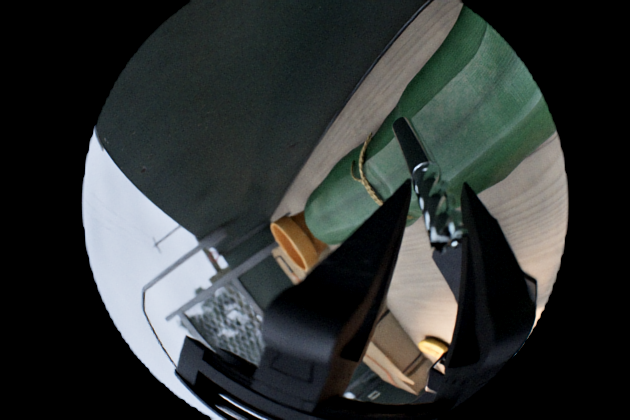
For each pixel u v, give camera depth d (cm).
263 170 40.4
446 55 10.9
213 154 22.9
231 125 20.4
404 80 24.3
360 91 31.0
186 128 15.4
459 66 10.3
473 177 14.3
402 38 20.2
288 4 9.6
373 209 25.4
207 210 37.8
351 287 6.0
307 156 51.9
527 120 7.8
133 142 11.0
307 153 49.5
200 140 18.6
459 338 6.3
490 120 10.4
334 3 11.3
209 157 22.8
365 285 6.0
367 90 29.9
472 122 11.6
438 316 44.9
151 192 18.6
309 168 55.7
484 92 9.5
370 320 7.9
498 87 8.3
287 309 5.2
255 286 106.1
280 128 29.0
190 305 90.8
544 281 16.1
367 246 7.1
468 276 7.1
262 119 23.6
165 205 23.6
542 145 12.7
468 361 5.6
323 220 35.9
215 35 8.9
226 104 16.7
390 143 18.5
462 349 6.0
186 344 5.7
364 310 5.9
